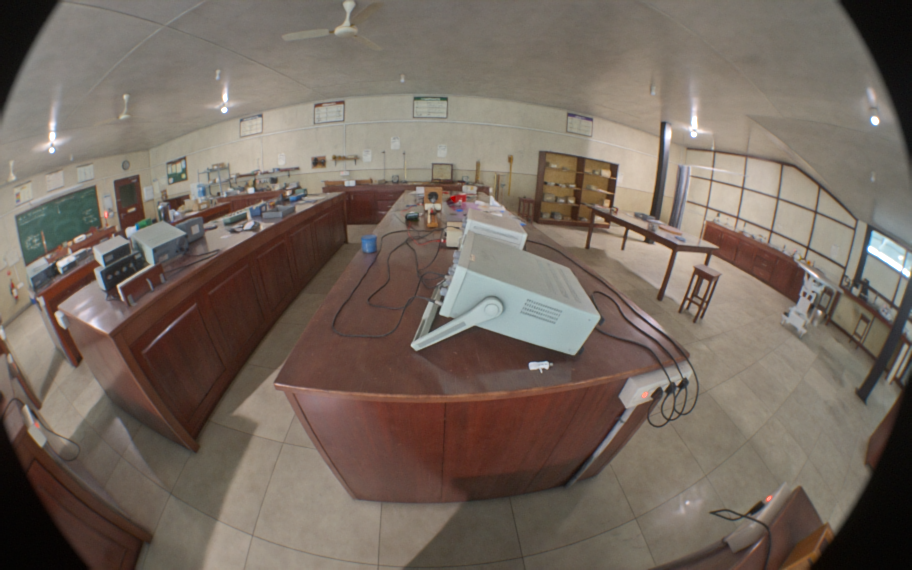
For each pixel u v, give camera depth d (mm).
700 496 616
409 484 791
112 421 591
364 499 874
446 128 5605
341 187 5216
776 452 523
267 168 5543
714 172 4960
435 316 867
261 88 3359
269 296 1999
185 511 458
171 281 932
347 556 594
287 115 5092
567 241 4969
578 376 604
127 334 569
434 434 640
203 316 1169
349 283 1060
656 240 2798
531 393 578
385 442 649
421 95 5257
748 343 1684
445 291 669
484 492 873
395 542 700
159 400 677
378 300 946
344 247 4176
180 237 1234
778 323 1862
